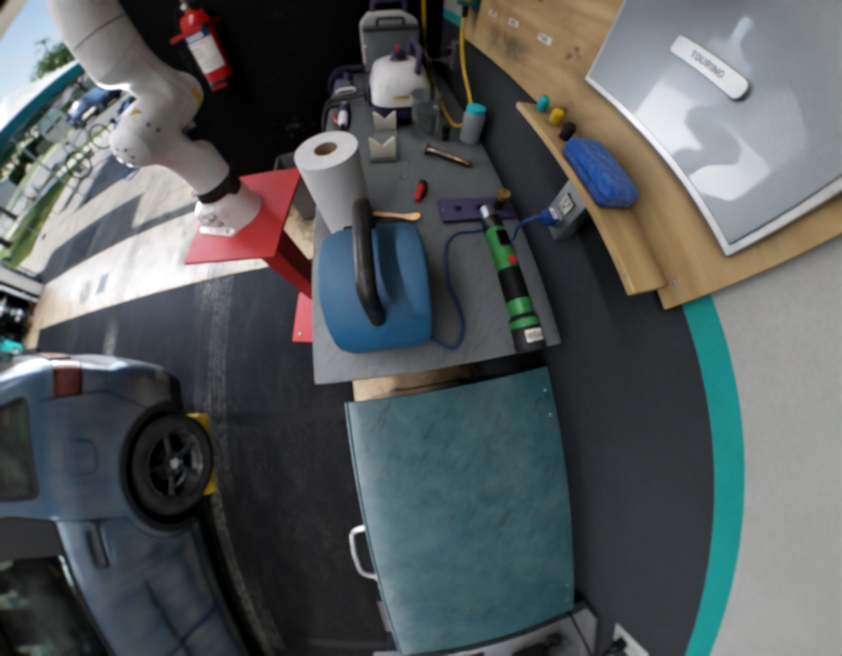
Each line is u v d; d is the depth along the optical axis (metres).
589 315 0.404
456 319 0.497
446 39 0.751
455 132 0.727
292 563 0.867
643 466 0.257
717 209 0.130
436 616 0.278
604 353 0.369
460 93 0.796
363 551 0.939
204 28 0.417
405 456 0.415
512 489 0.393
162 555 0.425
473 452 0.420
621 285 0.317
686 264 0.189
